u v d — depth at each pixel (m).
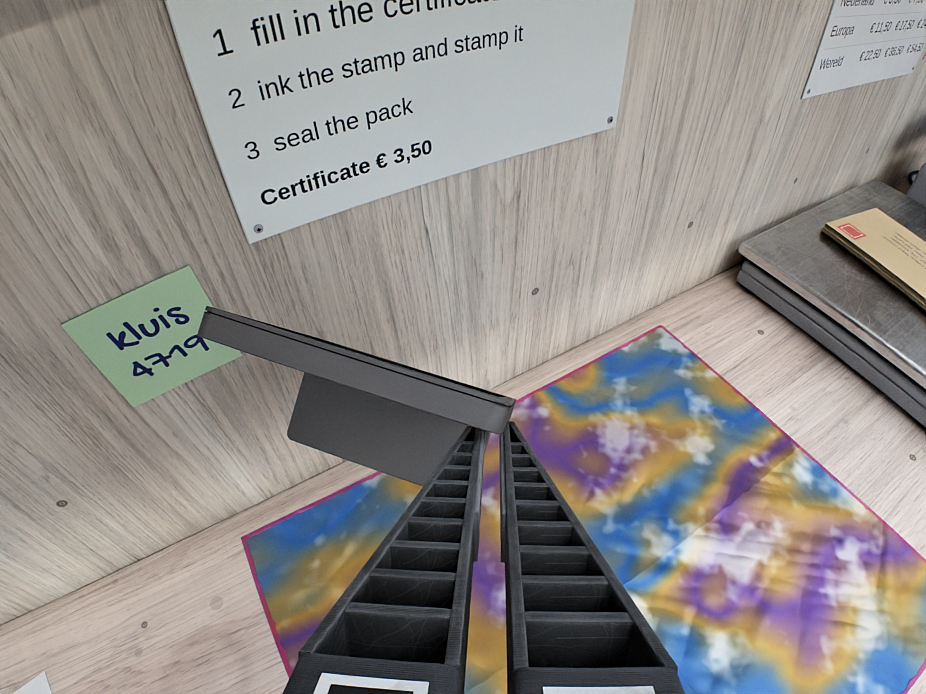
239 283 0.287
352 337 0.364
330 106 0.248
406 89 0.263
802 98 0.467
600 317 0.532
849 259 0.541
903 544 0.378
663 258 0.524
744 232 0.588
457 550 0.097
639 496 0.423
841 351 0.505
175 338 0.285
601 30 0.300
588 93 0.328
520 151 0.332
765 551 0.385
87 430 0.289
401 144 0.283
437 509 0.118
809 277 0.519
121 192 0.220
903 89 0.587
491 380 0.498
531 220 0.384
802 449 0.447
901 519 0.394
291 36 0.216
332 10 0.217
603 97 0.337
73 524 0.327
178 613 0.361
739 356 0.527
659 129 0.392
